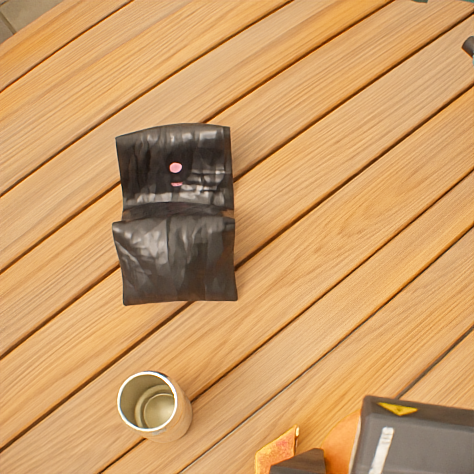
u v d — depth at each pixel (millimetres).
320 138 828
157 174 778
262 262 771
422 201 803
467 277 772
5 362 720
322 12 900
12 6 1811
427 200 804
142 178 777
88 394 712
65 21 1256
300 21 892
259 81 857
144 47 871
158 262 702
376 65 870
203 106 840
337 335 744
